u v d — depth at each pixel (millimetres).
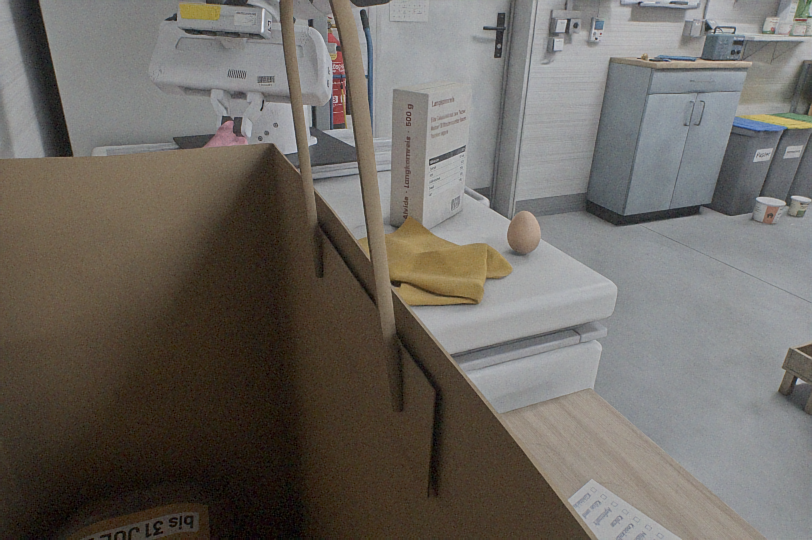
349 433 236
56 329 308
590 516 481
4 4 1021
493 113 3219
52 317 304
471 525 131
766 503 1472
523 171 3249
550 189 3387
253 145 312
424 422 143
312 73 606
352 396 223
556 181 3381
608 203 3354
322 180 1003
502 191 3348
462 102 787
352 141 1154
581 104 3228
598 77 3201
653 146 3132
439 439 143
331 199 909
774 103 3906
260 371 372
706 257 2949
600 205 3418
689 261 2894
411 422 152
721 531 473
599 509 488
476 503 127
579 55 3089
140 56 1176
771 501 1478
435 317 579
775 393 1904
